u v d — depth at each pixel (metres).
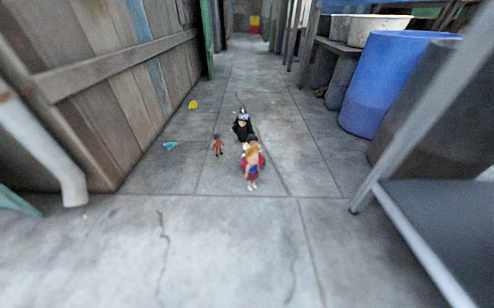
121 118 0.856
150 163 0.993
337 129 1.289
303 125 1.334
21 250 0.631
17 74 0.479
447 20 2.845
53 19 0.552
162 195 0.824
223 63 2.921
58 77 0.547
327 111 1.522
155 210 0.759
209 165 0.983
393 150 0.540
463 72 0.379
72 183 0.665
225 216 0.738
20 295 0.531
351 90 1.161
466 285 0.363
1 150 0.660
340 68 1.348
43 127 0.561
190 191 0.840
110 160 0.790
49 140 0.573
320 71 1.802
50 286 0.549
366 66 1.021
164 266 0.593
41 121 0.576
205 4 2.036
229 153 1.067
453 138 0.652
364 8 2.829
